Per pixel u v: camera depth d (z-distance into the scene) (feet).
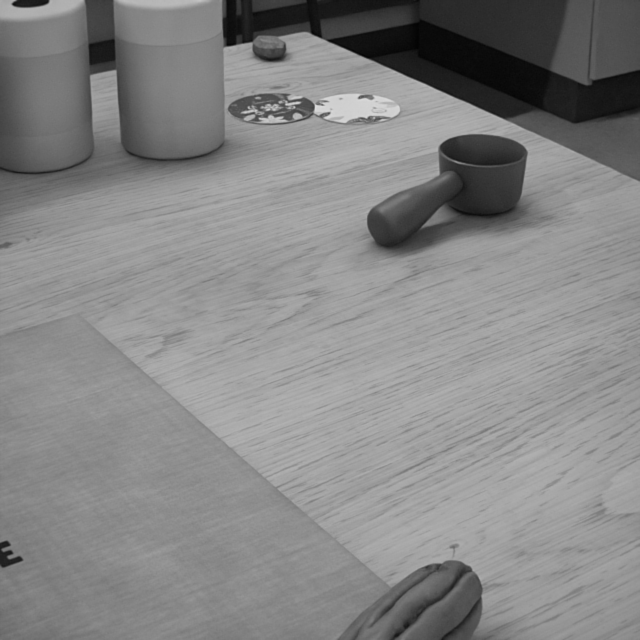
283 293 2.492
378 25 12.061
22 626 1.695
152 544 1.841
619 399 2.185
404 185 2.910
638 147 10.371
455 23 11.634
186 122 2.991
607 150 10.310
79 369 2.231
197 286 2.516
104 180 2.934
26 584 1.765
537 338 2.353
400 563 1.834
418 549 1.860
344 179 2.936
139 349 2.320
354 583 1.772
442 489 1.978
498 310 2.439
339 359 2.293
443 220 2.761
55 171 2.978
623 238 2.694
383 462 2.037
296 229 2.723
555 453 2.056
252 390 2.209
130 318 2.412
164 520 1.887
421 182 2.924
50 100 2.901
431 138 3.141
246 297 2.479
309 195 2.864
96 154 3.060
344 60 3.617
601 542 1.869
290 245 2.661
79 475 1.977
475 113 3.282
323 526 1.904
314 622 1.707
